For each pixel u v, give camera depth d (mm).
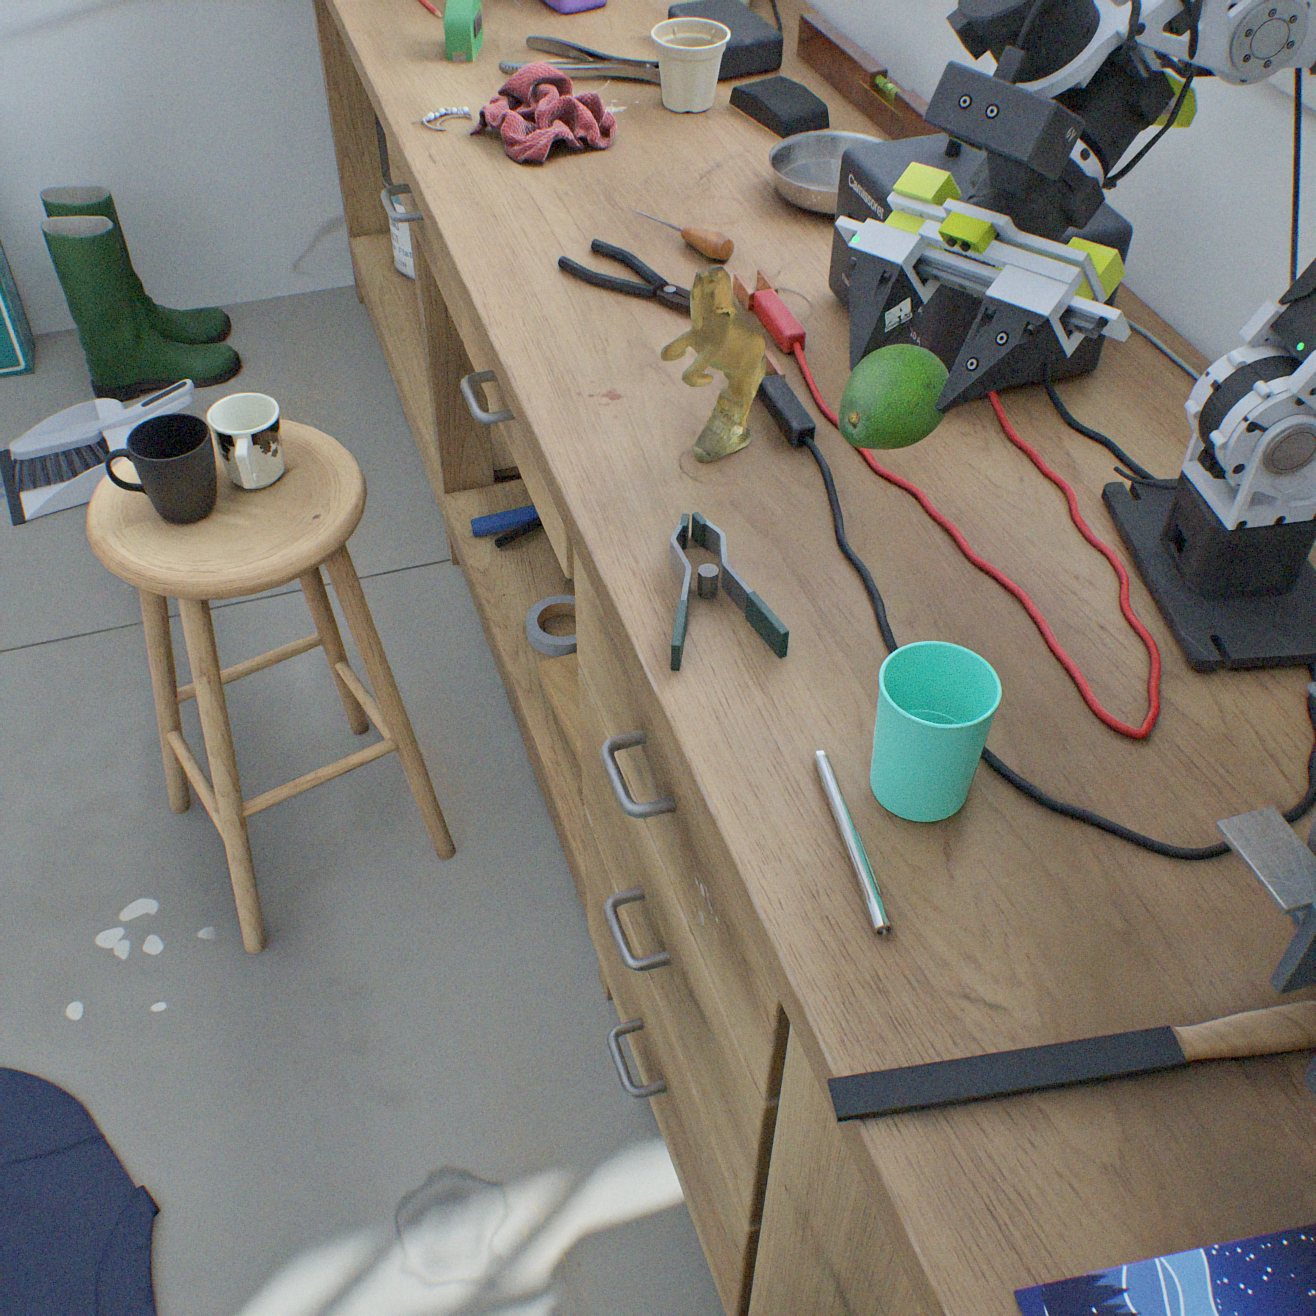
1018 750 969
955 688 920
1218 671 1025
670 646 1041
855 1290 934
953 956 849
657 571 1102
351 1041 1807
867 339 820
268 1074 1773
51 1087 1748
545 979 1875
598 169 1602
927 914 871
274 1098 1750
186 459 1512
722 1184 1279
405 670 2291
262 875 1995
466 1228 1634
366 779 2124
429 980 1873
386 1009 1841
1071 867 897
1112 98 778
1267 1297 702
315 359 2952
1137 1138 766
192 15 2695
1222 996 830
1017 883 888
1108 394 1281
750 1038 1060
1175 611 1047
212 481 1565
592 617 1287
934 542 1129
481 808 2084
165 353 2822
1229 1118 775
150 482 1530
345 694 2103
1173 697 1006
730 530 1139
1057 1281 708
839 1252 951
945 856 903
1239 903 878
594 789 1472
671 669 1021
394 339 2713
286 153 2928
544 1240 1624
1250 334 976
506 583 2205
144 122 2798
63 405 2827
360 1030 1819
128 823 2061
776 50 1774
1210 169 1289
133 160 2840
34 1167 1674
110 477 1544
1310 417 952
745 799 936
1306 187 1181
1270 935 861
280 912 1950
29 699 2241
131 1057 1790
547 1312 1567
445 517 2419
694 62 1658
